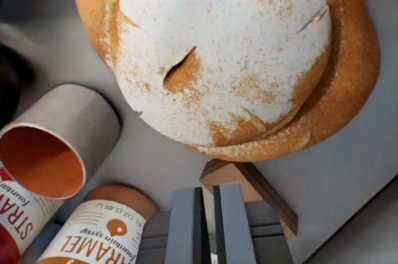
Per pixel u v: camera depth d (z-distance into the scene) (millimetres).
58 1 382
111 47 288
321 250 501
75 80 423
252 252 79
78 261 395
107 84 415
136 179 474
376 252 397
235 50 249
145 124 430
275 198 424
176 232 88
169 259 80
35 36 407
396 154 378
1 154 389
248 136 294
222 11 242
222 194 101
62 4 382
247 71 256
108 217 440
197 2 243
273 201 418
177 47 258
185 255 81
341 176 404
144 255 89
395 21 322
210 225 483
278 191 433
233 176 401
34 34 406
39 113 371
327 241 498
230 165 395
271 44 247
